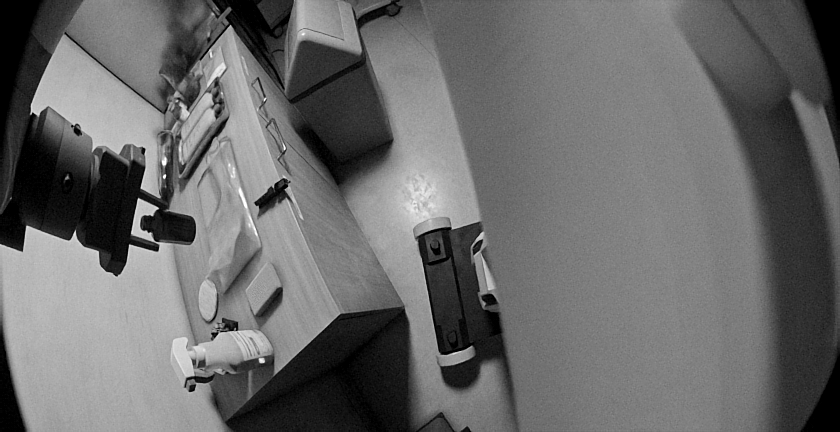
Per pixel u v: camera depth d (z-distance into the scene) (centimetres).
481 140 7.8
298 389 93.0
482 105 7.5
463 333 115.4
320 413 96.1
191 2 57.0
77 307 18.8
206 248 59.5
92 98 30.8
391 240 146.7
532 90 5.8
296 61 82.4
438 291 120.5
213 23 71.8
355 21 99.7
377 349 137.8
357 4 162.2
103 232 11.7
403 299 140.7
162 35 54.7
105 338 25.1
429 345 135.2
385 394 133.1
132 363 30.9
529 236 6.5
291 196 62.6
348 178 156.0
